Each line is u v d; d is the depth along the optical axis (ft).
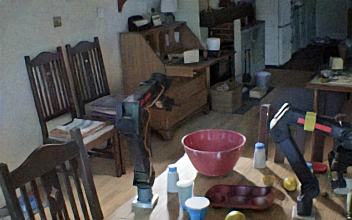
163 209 5.808
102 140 11.578
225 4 17.839
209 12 16.512
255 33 22.466
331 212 5.437
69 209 10.809
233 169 6.852
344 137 4.930
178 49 16.888
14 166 11.309
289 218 5.398
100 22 13.870
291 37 26.552
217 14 16.745
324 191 5.978
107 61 14.419
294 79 21.851
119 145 12.348
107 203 11.062
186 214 5.659
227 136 7.083
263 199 5.730
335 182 5.211
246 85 20.719
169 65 14.238
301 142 6.981
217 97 17.306
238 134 6.923
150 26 15.175
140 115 5.330
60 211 5.311
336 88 11.608
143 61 14.547
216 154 6.303
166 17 15.880
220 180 6.524
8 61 10.790
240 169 6.837
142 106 5.534
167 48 16.201
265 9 23.853
